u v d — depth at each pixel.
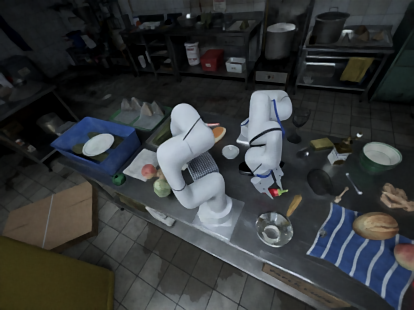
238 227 0.799
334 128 2.185
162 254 1.554
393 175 0.847
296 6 2.436
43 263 0.951
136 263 1.539
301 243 0.723
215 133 1.129
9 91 2.217
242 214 0.833
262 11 2.624
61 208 1.890
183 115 0.508
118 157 1.094
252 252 0.728
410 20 1.856
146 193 0.986
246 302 1.270
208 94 3.095
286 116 0.746
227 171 1.000
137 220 1.792
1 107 1.936
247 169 0.947
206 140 0.494
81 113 3.317
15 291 0.792
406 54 1.897
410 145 1.882
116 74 4.254
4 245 0.807
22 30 4.040
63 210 1.870
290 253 0.707
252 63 3.110
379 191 0.809
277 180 0.750
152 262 1.525
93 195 1.970
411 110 2.188
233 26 2.621
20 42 4.044
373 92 2.308
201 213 0.772
